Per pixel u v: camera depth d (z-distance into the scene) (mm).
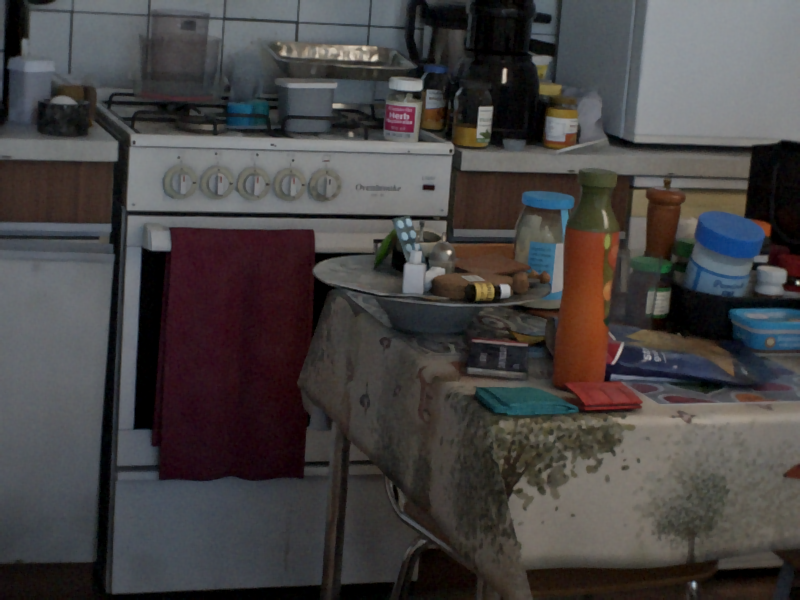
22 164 3321
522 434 2169
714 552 2273
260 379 3432
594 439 2198
